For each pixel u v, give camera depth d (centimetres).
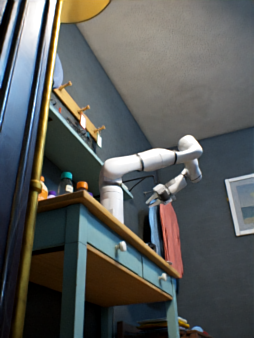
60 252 96.4
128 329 184.8
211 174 334.7
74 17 118.0
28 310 125.4
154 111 318.8
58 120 139.1
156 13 232.8
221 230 304.0
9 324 14.1
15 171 16.9
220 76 283.8
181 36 249.3
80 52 234.4
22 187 16.8
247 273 278.4
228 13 234.3
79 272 86.0
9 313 14.3
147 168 147.2
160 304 271.1
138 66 272.2
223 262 290.0
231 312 269.1
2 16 19.2
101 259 103.1
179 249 286.8
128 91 295.6
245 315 264.3
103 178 140.1
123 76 280.7
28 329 123.0
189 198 331.4
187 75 281.9
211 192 325.5
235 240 295.0
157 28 242.9
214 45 256.9
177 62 269.9
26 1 21.5
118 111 284.6
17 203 16.2
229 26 243.2
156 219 267.8
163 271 157.4
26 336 121.2
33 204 60.8
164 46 256.4
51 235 94.4
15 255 15.5
